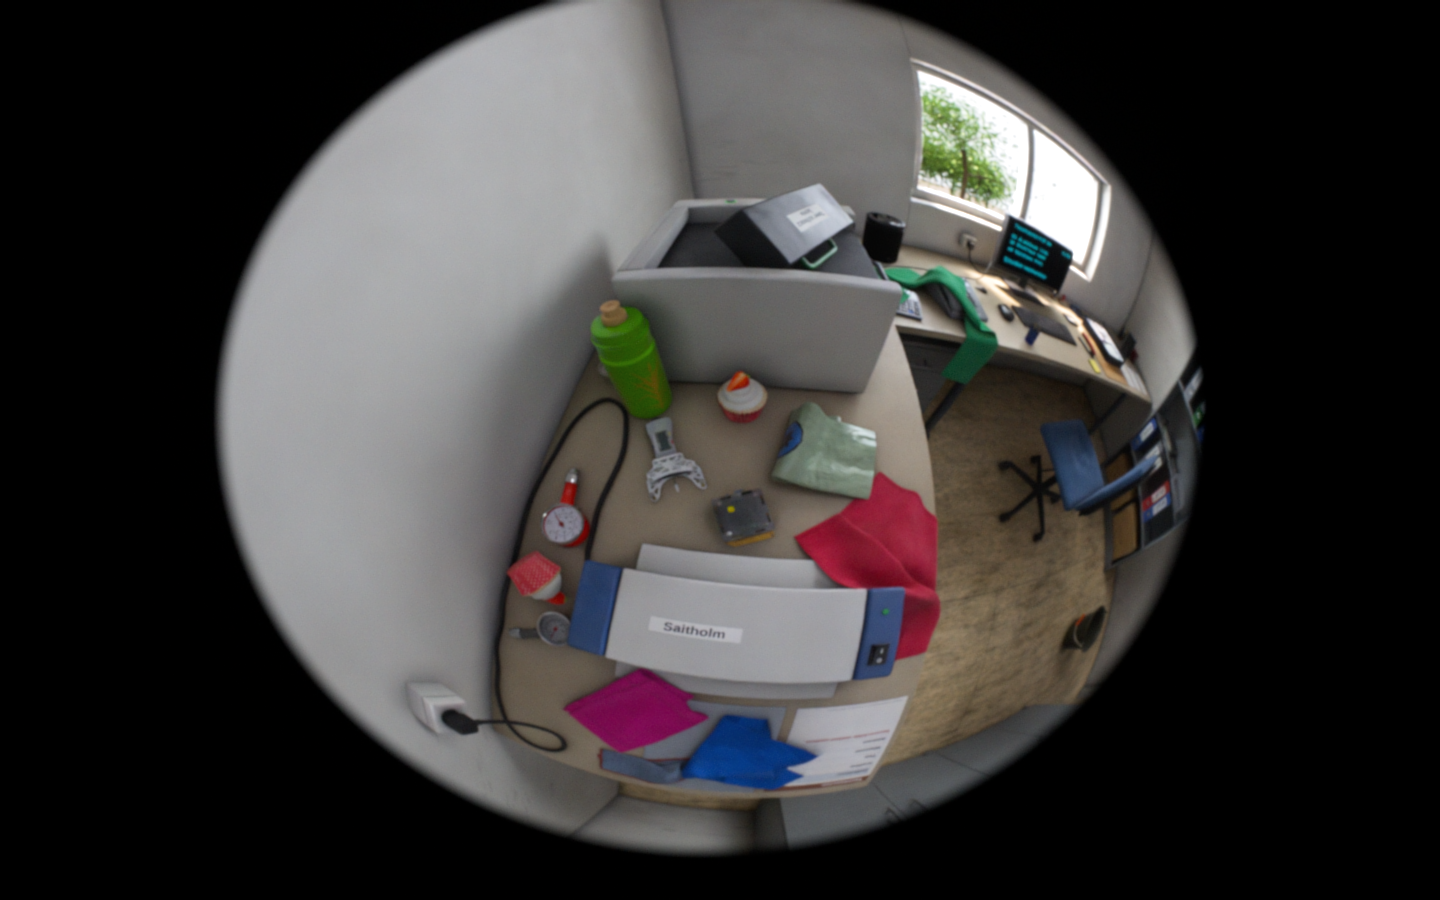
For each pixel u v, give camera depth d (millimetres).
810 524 397
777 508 414
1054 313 881
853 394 507
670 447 457
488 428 362
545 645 313
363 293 147
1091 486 640
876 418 477
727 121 797
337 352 134
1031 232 662
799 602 282
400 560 200
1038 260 759
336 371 137
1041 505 977
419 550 231
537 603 351
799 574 341
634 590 303
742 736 217
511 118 199
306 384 101
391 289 181
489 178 241
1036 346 755
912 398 492
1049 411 1372
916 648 268
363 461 174
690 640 267
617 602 296
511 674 275
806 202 383
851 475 413
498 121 184
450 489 294
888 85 429
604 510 431
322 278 88
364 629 104
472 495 331
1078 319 869
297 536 68
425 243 201
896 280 926
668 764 187
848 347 418
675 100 671
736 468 453
